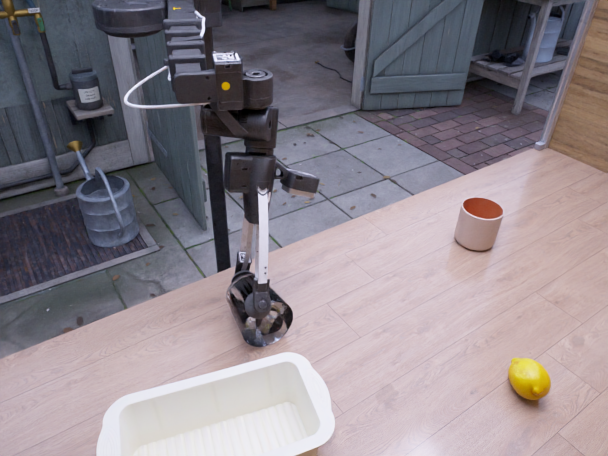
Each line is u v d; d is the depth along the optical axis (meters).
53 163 2.341
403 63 3.271
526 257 0.953
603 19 1.139
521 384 0.667
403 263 0.927
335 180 2.639
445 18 3.158
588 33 1.176
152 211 2.346
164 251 2.105
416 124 3.277
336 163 2.796
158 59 2.063
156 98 2.282
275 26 5.274
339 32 5.150
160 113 2.296
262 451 0.614
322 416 0.579
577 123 1.264
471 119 3.372
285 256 0.933
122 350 0.740
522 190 1.160
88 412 0.654
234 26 5.223
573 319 0.820
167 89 2.072
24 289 1.879
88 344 0.747
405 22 3.116
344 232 1.002
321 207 2.421
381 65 3.221
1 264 1.995
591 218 1.071
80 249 2.096
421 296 0.855
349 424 0.651
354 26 4.067
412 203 1.099
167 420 0.613
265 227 0.678
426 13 3.111
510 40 4.003
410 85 3.347
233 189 0.677
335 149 2.941
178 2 0.877
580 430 0.654
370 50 3.173
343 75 4.038
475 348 0.763
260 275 0.682
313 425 0.602
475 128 3.240
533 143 3.097
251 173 0.679
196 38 0.685
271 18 5.562
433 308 0.832
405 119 3.340
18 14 1.862
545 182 1.194
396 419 0.659
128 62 2.394
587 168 1.260
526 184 1.184
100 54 2.313
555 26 3.488
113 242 2.095
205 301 0.829
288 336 0.772
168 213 2.340
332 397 0.684
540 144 1.326
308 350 0.750
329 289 0.862
